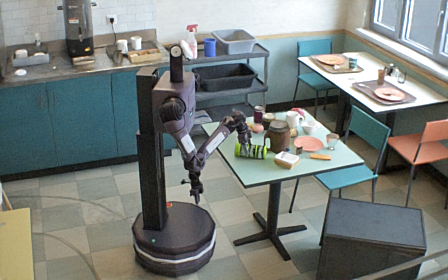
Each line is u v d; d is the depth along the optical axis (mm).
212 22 4493
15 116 3633
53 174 4044
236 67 4658
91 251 3220
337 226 2813
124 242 3314
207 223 3101
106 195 3803
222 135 2679
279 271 3081
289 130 2849
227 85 4365
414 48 4136
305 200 3770
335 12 4866
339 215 2906
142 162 2814
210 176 4063
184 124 2485
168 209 3226
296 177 2709
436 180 4003
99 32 4177
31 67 3757
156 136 2742
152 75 2576
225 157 2863
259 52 4312
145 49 4104
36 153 3832
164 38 4412
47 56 3816
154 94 2526
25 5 3850
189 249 2897
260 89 4408
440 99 3670
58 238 3326
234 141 3033
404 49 4169
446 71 3708
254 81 4591
